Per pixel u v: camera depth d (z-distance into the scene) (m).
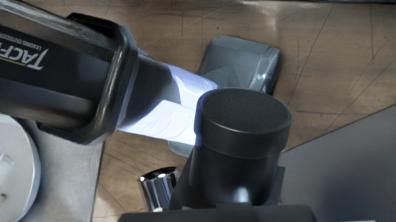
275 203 0.263
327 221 0.391
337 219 0.388
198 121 0.249
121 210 0.515
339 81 0.437
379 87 0.424
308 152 0.401
